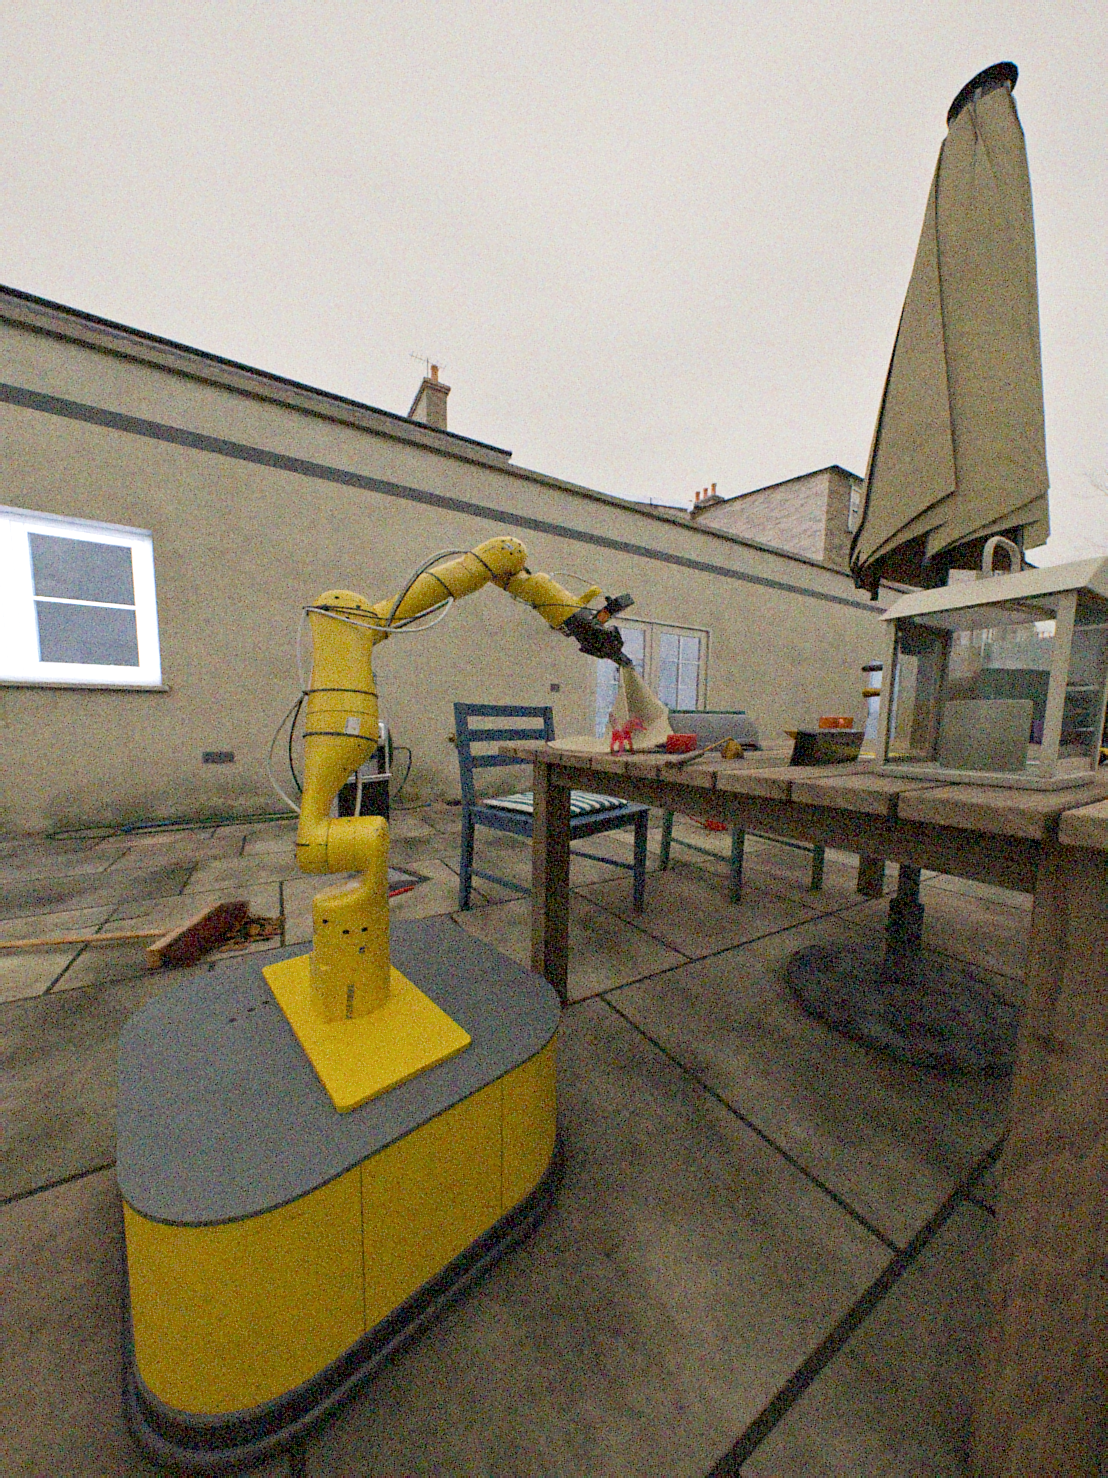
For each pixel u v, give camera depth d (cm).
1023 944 131.2
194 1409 38.0
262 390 277.4
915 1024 89.3
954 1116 73.3
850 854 220.7
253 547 286.2
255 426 281.3
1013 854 34.9
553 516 386.2
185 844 227.5
